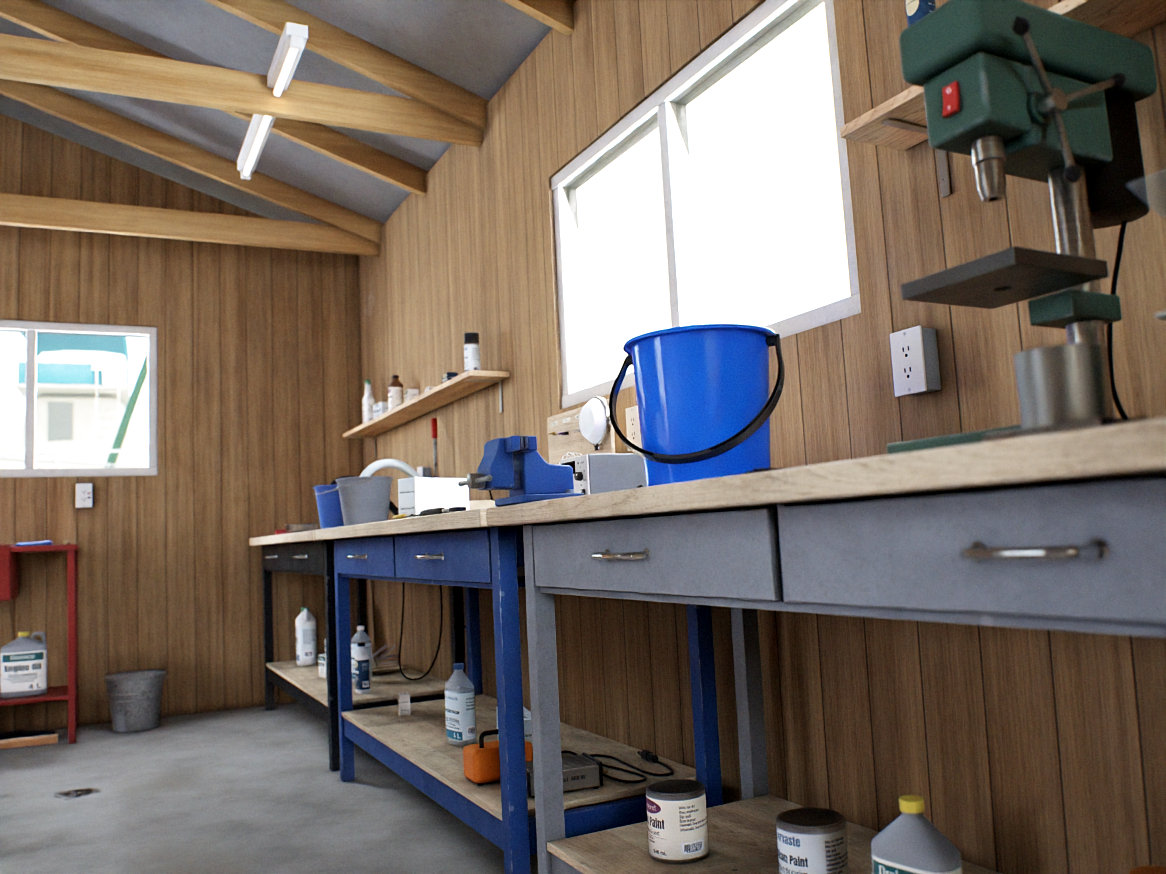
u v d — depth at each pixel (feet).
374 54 11.602
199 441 16.473
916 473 2.990
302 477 17.221
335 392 17.680
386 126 11.707
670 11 8.246
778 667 6.912
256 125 12.070
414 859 8.074
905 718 5.811
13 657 13.821
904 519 3.275
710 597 4.398
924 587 3.192
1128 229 4.535
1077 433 2.489
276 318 17.332
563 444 9.219
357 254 16.737
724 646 7.513
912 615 3.298
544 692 6.032
